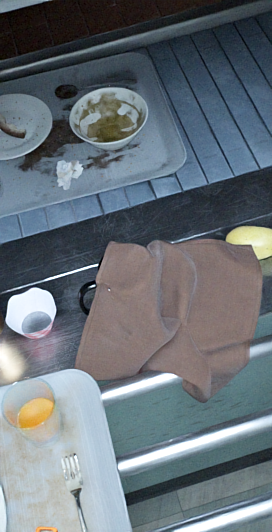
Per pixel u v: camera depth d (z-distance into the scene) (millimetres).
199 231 1148
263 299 1062
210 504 1761
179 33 1448
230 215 1161
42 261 1146
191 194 1196
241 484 1781
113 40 1422
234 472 1801
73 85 1375
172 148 1258
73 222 1194
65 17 2987
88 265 1132
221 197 1185
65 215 1204
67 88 1378
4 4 530
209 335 1038
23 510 912
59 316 1081
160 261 988
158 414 1324
